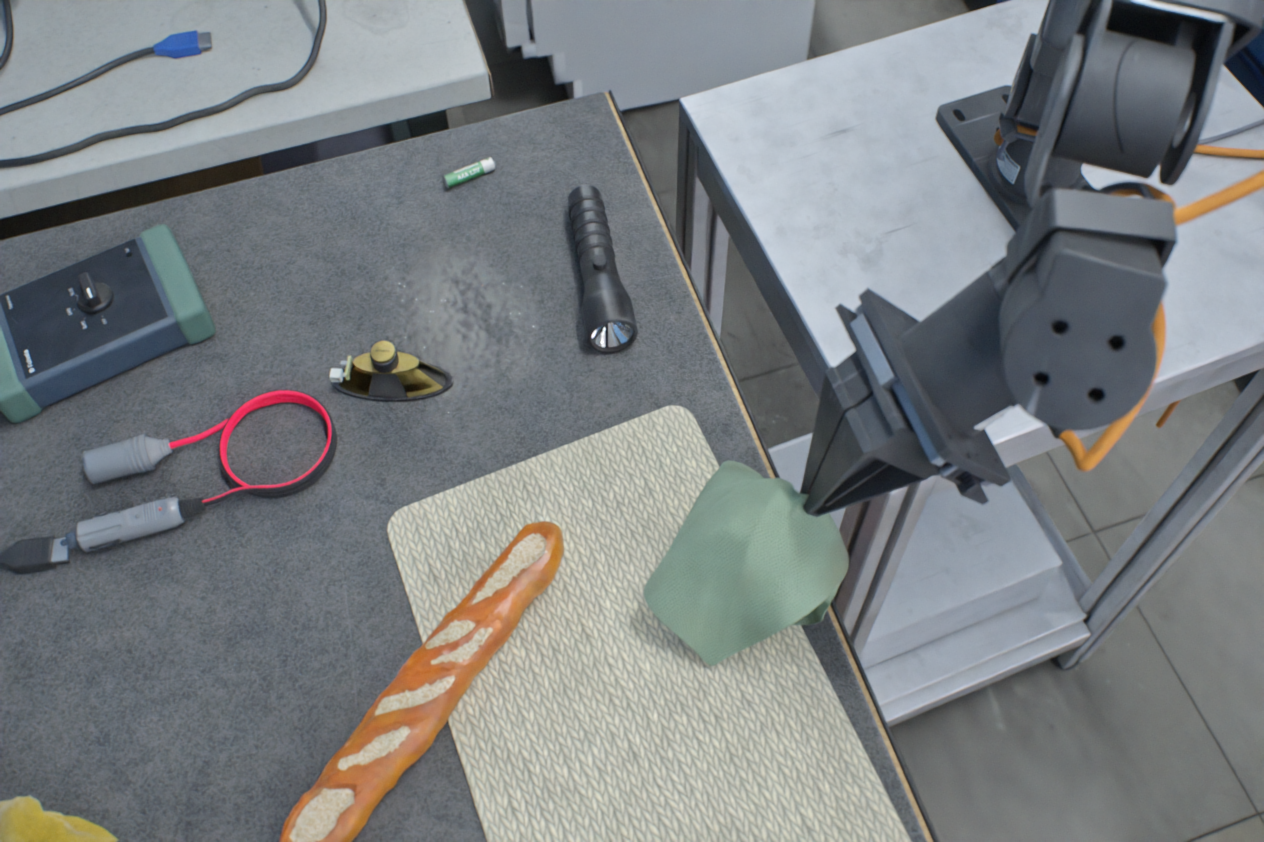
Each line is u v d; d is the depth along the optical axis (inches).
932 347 21.88
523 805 25.84
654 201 36.18
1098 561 63.30
